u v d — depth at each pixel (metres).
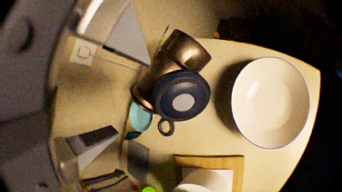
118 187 0.626
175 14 0.538
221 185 0.173
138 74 0.512
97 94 0.386
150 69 0.240
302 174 0.379
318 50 0.256
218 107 0.246
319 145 0.314
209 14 0.827
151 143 0.352
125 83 0.473
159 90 0.201
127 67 0.453
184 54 0.196
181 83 0.197
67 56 0.249
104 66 0.372
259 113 0.186
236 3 0.667
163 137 0.327
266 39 0.743
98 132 0.067
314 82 0.101
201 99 0.226
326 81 0.294
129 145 0.409
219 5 0.803
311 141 0.406
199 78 0.198
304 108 0.105
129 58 0.050
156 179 0.330
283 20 0.482
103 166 0.490
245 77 0.186
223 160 0.214
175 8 0.517
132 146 0.396
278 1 0.335
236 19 0.751
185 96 0.216
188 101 0.224
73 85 0.299
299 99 0.118
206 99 0.227
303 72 0.122
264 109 0.180
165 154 0.318
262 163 0.169
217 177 0.194
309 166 0.344
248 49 0.207
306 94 0.100
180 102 0.223
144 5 0.380
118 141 0.536
